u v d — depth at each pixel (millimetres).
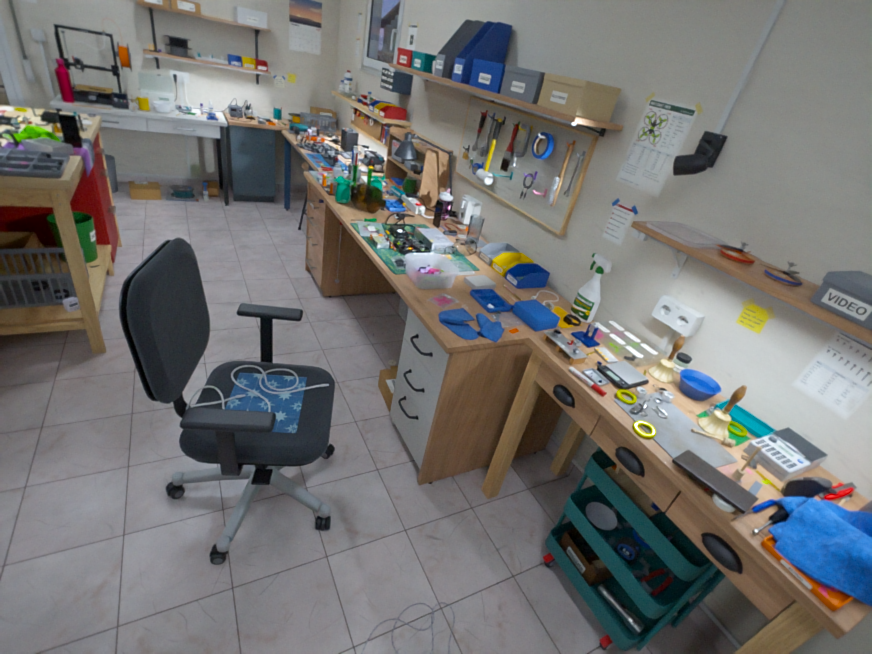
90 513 1545
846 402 1178
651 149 1592
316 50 4327
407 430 1960
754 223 1327
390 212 2591
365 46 3790
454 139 2714
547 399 1962
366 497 1805
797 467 1136
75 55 3393
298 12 4101
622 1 1634
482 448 1948
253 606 1396
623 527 1545
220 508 1649
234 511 1533
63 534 1471
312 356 2519
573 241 1958
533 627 1499
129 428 1875
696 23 1415
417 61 2586
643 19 1570
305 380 1641
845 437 1188
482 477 2006
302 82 4427
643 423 1217
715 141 1380
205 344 1483
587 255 1897
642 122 1612
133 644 1258
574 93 1593
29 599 1302
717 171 1404
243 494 1582
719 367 1459
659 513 1362
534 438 2105
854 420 1168
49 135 2131
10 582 1329
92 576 1383
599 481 1396
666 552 1210
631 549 1405
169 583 1406
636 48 1604
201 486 1710
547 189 2030
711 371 1484
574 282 1977
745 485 1102
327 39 4321
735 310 1399
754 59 1275
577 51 1836
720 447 1205
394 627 1420
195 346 1398
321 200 2759
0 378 1972
